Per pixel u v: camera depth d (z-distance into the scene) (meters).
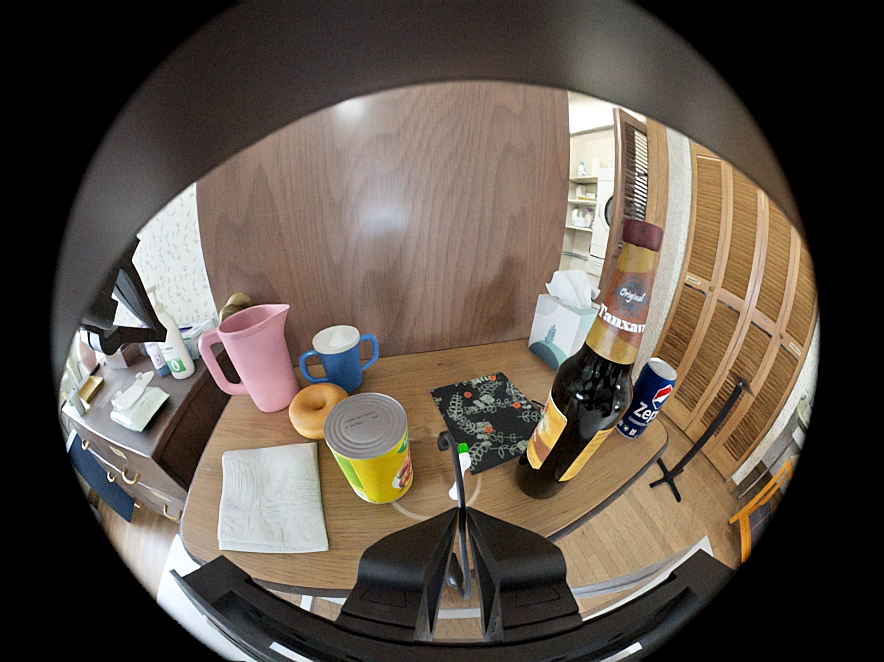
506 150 0.404
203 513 0.120
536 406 0.330
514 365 0.429
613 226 1.012
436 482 0.225
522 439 0.273
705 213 0.608
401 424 0.184
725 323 0.619
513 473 0.231
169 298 0.398
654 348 1.225
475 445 0.269
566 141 0.435
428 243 0.448
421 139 0.339
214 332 0.226
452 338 0.585
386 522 0.179
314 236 0.355
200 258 0.401
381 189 0.363
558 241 0.582
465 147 0.374
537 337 0.449
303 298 0.396
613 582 0.202
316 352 0.320
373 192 0.360
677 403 0.991
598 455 0.234
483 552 0.054
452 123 0.339
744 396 0.429
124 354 0.263
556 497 0.195
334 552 0.141
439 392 0.360
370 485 0.174
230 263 0.303
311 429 0.245
